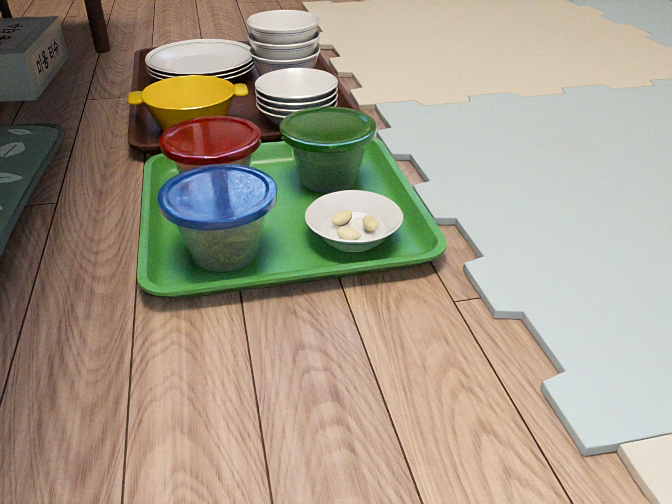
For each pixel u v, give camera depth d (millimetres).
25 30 979
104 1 1415
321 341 503
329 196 638
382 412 444
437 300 546
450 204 661
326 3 1362
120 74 1018
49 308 536
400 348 497
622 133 808
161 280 561
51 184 716
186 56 1023
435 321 523
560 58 1056
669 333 497
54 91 956
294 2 1409
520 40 1140
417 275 575
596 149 769
